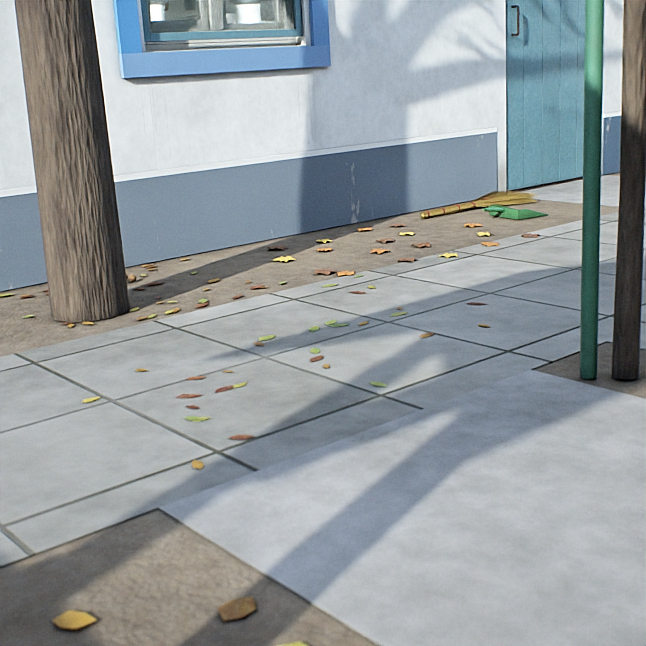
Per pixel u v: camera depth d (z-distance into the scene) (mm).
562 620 1436
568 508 1786
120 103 4127
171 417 2374
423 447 2104
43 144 3218
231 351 2901
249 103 4549
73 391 2614
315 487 1936
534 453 2039
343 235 4765
